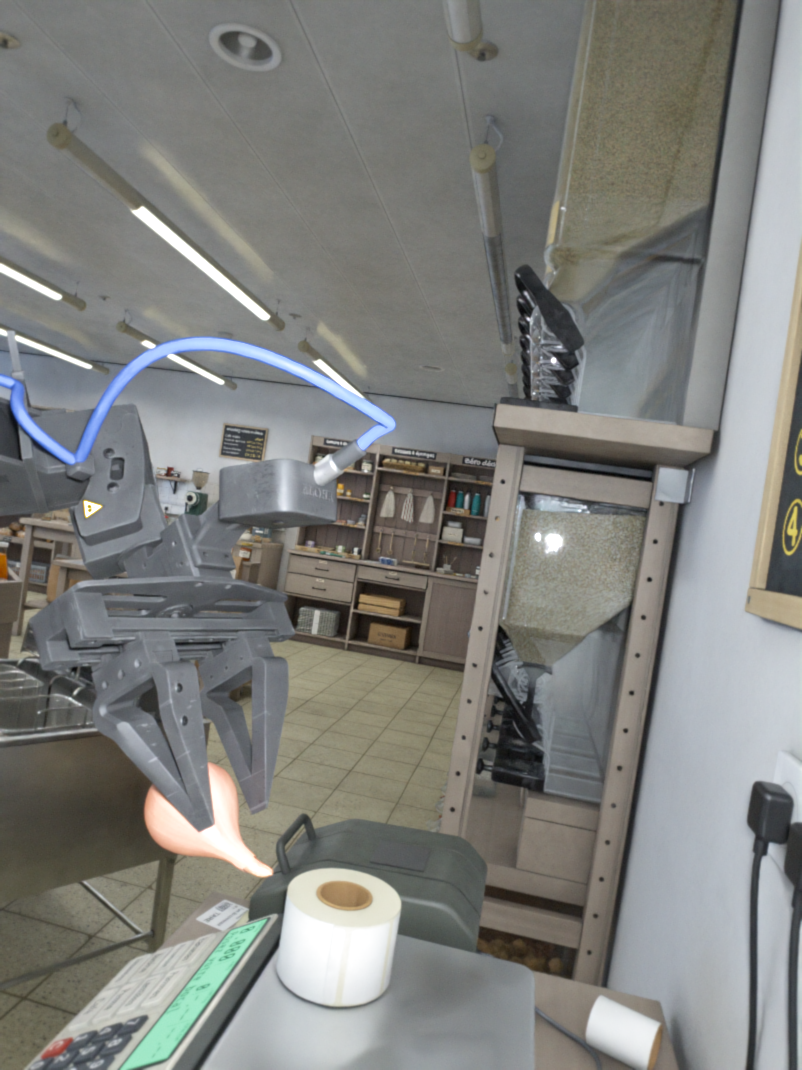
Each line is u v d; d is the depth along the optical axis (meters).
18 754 1.551
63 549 6.126
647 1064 0.691
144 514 0.404
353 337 5.339
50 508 0.431
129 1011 0.581
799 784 0.563
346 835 0.812
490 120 2.269
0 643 2.675
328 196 3.024
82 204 3.505
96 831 1.711
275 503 0.344
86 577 4.422
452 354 5.402
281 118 2.463
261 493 0.348
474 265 3.555
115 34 2.121
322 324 5.102
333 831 0.836
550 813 1.303
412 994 0.573
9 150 3.012
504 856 1.358
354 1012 0.542
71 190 3.350
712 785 0.826
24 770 1.565
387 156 2.617
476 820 1.512
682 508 1.255
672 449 1.066
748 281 1.020
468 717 1.293
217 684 0.413
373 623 7.198
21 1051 1.609
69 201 3.489
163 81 2.337
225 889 2.440
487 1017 0.558
